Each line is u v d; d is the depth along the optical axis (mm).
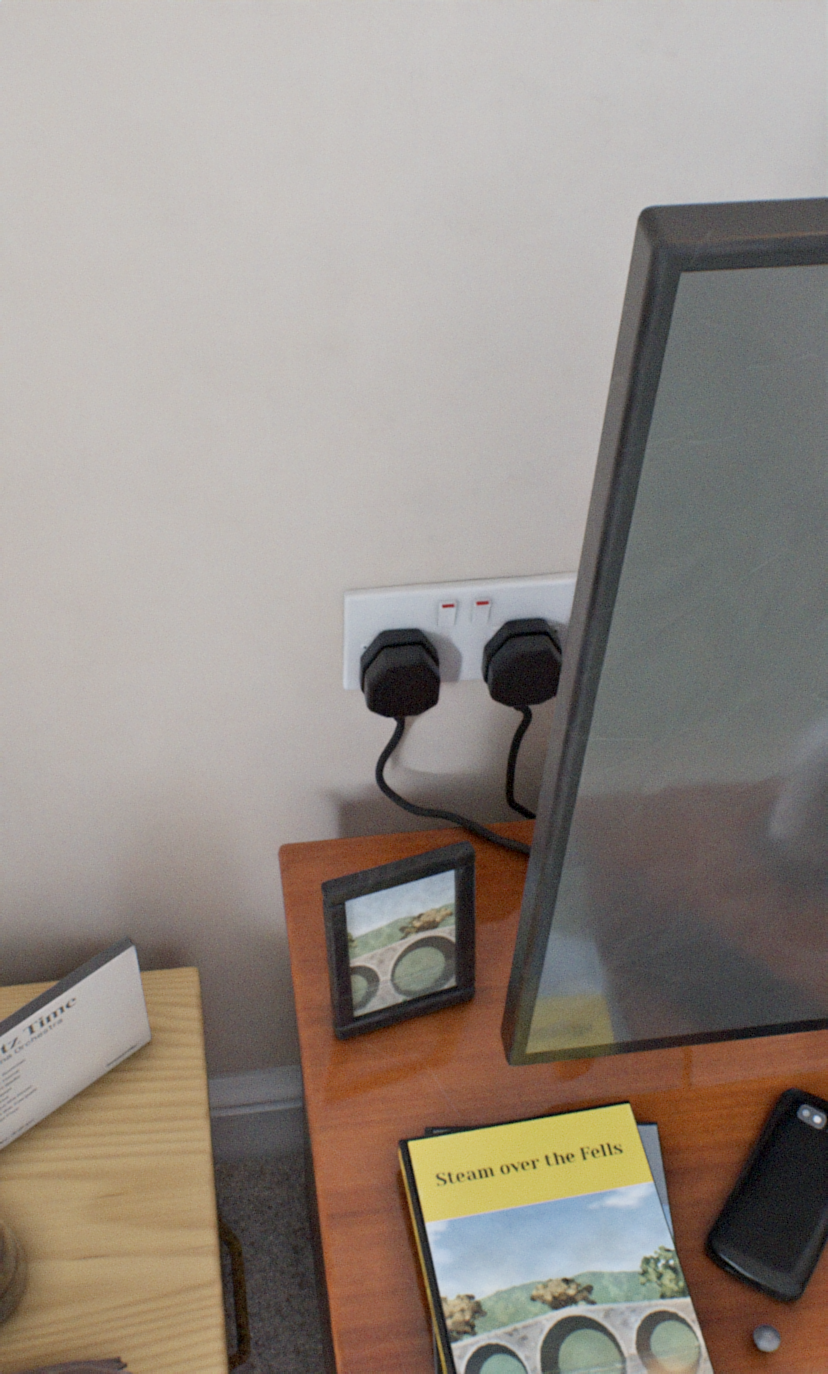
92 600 927
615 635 611
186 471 863
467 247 780
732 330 506
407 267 784
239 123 712
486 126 732
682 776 689
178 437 844
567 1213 864
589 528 589
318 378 828
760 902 781
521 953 803
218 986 1278
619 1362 814
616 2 695
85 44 674
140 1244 1014
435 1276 839
